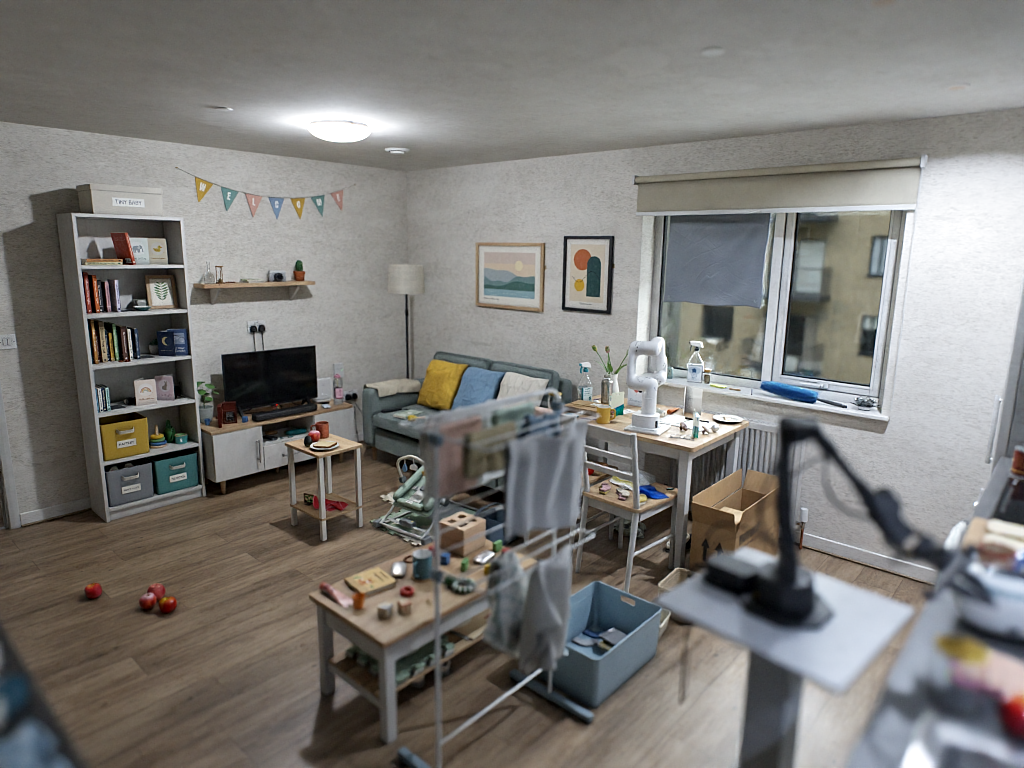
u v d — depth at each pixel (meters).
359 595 2.436
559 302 4.907
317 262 5.310
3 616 3.067
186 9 1.881
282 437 4.900
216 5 1.846
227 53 2.309
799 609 1.472
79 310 3.883
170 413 4.581
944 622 1.491
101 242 4.120
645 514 3.341
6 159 3.736
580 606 2.958
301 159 5.081
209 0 1.808
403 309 6.041
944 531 3.424
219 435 4.450
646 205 4.296
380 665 2.267
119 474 4.140
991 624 1.419
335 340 5.541
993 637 1.436
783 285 3.982
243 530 4.026
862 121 3.338
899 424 3.496
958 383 3.293
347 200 5.438
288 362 5.010
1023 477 2.459
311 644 2.887
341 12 1.887
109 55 2.355
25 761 0.987
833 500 1.469
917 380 3.412
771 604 1.492
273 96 2.969
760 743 1.572
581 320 4.794
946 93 2.732
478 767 2.217
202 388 4.665
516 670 2.676
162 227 4.373
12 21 2.005
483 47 2.197
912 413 3.448
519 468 1.900
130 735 2.338
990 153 3.083
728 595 1.575
